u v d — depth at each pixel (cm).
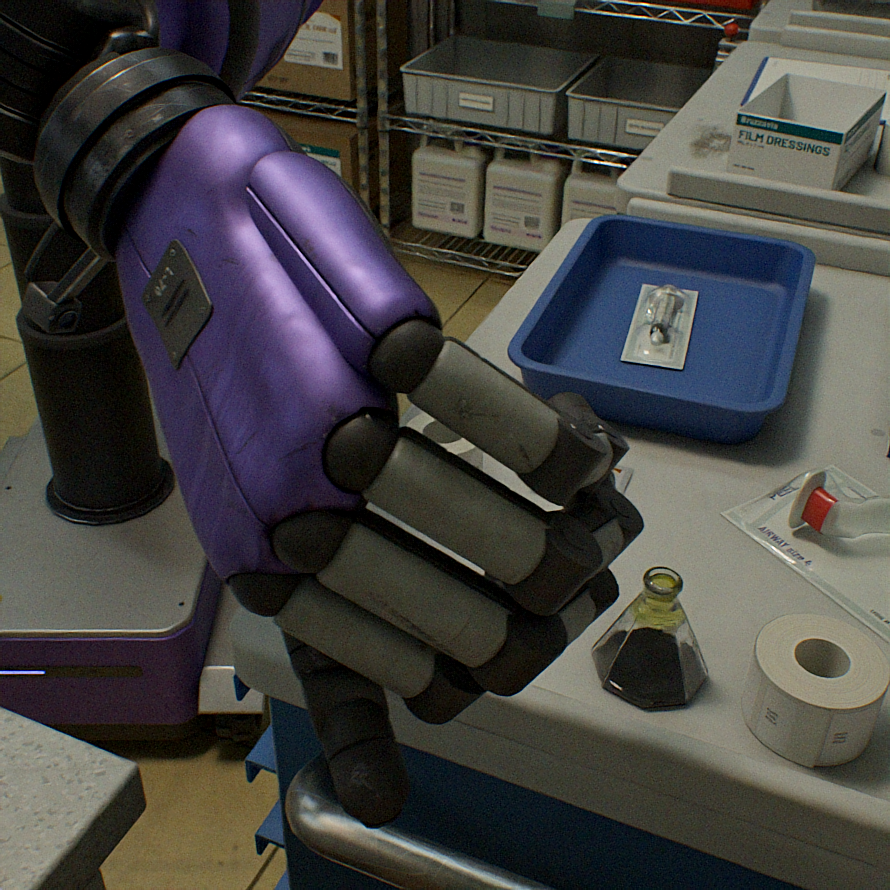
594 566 37.6
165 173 42.1
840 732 50.7
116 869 154.6
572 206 274.0
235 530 38.5
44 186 43.9
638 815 52.1
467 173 281.8
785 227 97.1
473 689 40.9
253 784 166.9
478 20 298.1
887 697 55.7
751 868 51.0
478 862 51.4
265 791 165.9
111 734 166.6
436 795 59.8
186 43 54.0
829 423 76.3
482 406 35.8
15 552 167.4
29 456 187.9
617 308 89.2
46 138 43.1
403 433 36.5
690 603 61.1
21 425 245.1
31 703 161.3
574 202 273.2
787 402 78.4
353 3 270.5
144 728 166.0
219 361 39.3
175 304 41.5
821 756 51.6
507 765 54.1
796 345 77.1
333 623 39.8
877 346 85.3
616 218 94.9
